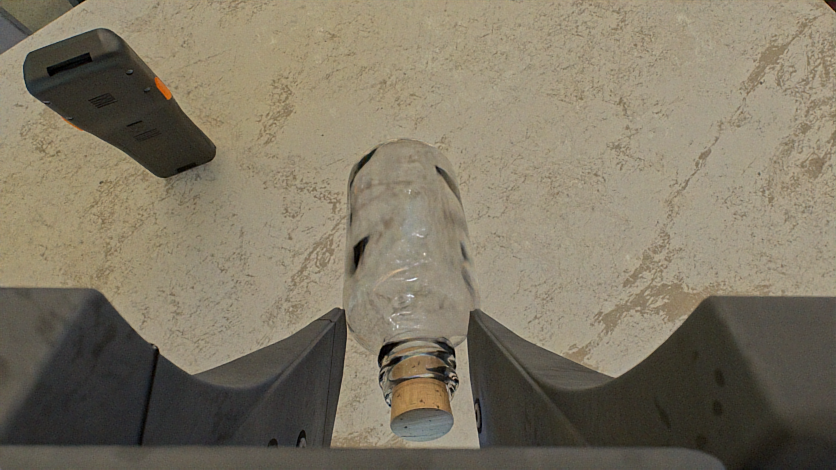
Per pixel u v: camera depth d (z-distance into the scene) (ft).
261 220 1.412
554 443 0.237
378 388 1.334
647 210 1.429
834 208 1.437
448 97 1.484
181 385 0.168
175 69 1.490
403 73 1.496
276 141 1.454
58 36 1.505
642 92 1.494
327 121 1.467
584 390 0.208
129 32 1.510
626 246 1.410
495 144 1.460
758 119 1.483
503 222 1.419
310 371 0.340
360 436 1.312
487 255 1.401
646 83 1.499
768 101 1.493
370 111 1.474
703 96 1.494
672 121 1.479
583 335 1.365
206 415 0.189
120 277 1.379
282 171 1.438
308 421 0.343
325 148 1.452
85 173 1.430
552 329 1.367
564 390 0.232
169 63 1.494
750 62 1.515
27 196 1.417
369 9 1.533
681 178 1.448
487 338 0.389
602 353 1.357
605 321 1.372
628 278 1.394
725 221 1.426
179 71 1.489
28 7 4.193
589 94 1.491
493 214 1.422
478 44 1.516
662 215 1.427
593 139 1.466
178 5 1.528
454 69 1.500
